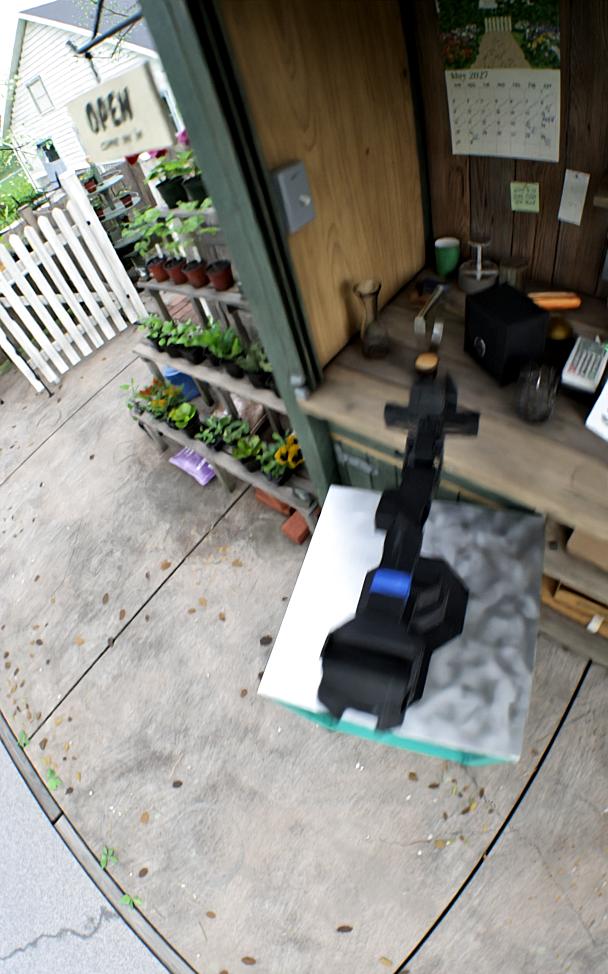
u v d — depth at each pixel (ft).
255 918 3.350
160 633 5.534
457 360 3.225
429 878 3.303
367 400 3.178
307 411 3.391
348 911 3.259
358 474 4.183
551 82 2.277
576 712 3.869
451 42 2.442
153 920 3.437
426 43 2.549
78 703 5.150
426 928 3.013
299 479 5.258
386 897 3.276
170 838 3.978
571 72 2.140
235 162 1.983
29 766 4.724
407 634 1.473
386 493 1.971
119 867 3.835
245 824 3.964
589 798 3.343
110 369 9.748
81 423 8.751
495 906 2.989
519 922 2.835
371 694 1.399
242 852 3.787
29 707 5.231
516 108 2.586
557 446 2.574
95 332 9.872
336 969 2.918
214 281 5.030
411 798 3.809
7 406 10.146
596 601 3.994
